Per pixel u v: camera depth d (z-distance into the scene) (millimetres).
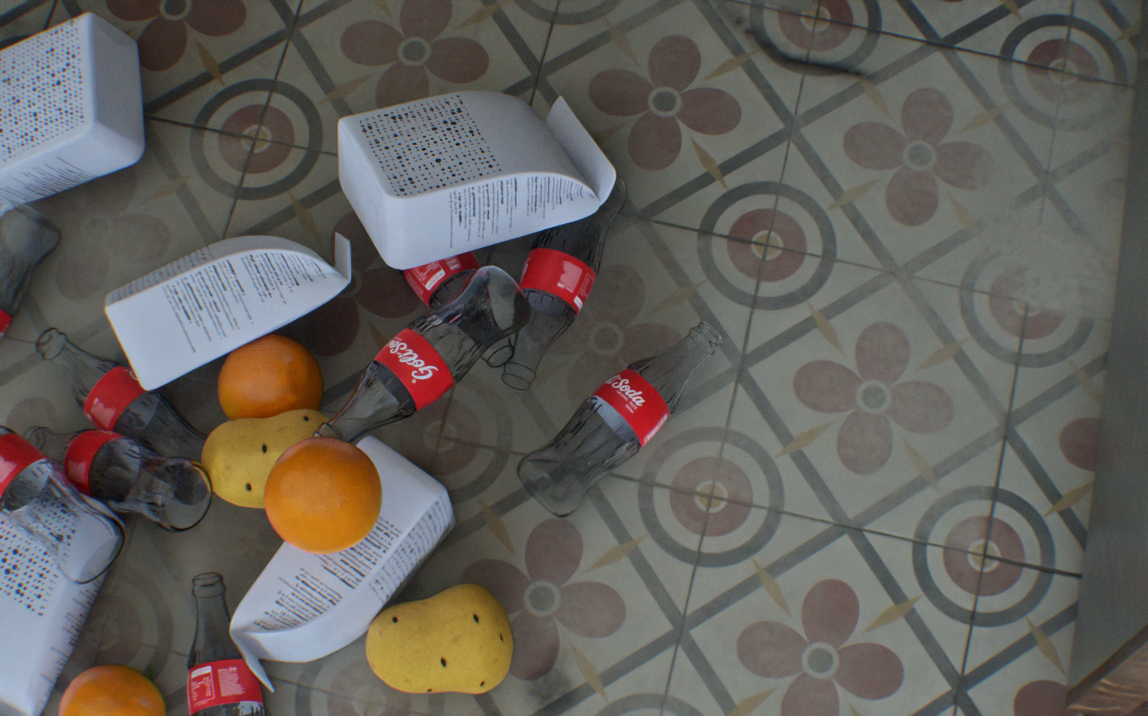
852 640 1413
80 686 1341
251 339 1402
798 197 1530
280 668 1412
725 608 1423
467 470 1460
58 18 1594
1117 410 1390
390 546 1331
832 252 1514
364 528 1280
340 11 1591
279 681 1409
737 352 1488
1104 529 1357
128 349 1388
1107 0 1586
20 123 1473
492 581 1432
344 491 1265
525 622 1421
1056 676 1401
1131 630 1208
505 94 1476
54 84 1467
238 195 1537
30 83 1477
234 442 1375
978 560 1431
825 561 1433
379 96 1564
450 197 1382
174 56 1580
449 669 1351
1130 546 1260
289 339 1437
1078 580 1425
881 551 1435
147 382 1393
